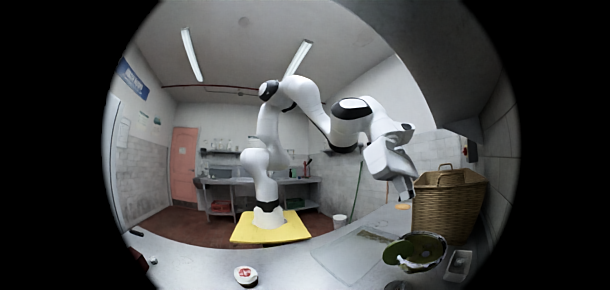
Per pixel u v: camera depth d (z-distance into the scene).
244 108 2.704
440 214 0.192
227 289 0.090
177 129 1.718
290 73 1.716
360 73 1.740
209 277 0.098
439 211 0.198
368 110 0.271
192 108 1.972
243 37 0.925
